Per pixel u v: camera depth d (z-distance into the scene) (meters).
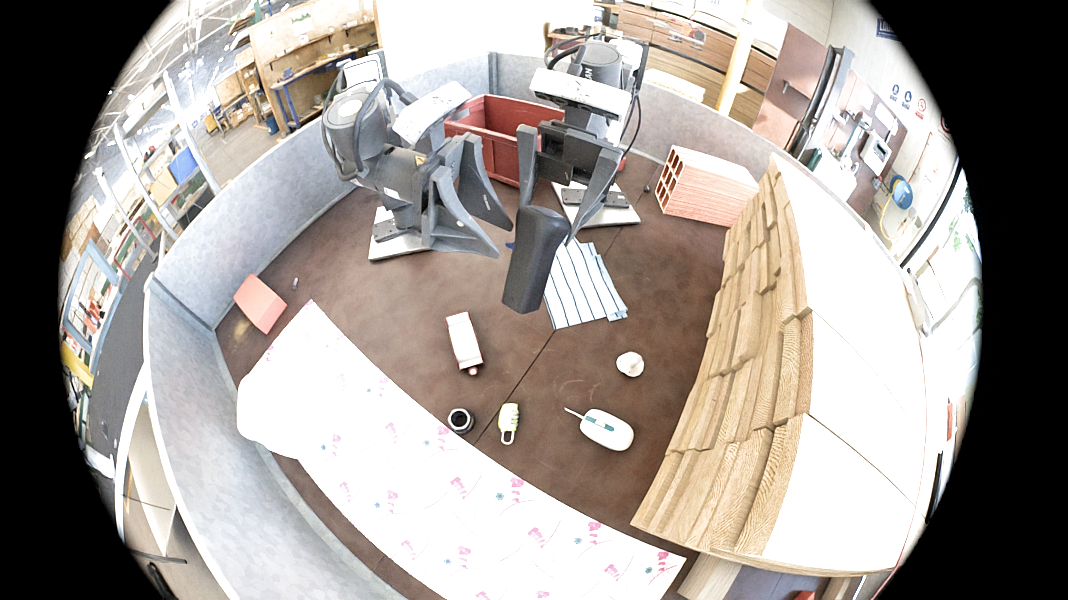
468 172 0.300
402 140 0.920
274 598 0.116
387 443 0.458
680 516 0.245
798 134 1.515
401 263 0.677
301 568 0.217
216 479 0.215
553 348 0.569
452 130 0.784
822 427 0.141
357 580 0.290
